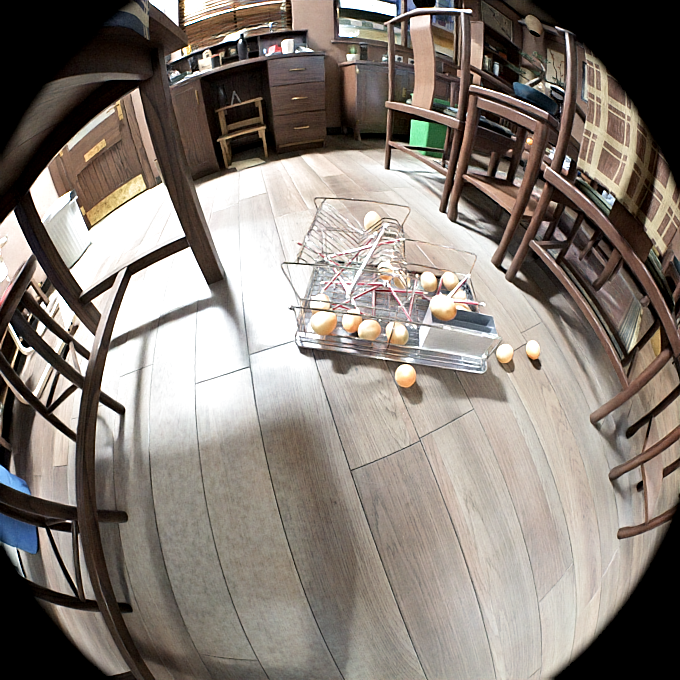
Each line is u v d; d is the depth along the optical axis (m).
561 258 0.689
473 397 0.478
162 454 0.423
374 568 0.316
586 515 0.257
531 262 0.758
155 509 0.354
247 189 1.108
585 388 0.449
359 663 0.194
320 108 1.242
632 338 0.526
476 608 0.231
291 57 0.853
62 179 0.804
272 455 0.434
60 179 0.786
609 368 0.469
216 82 1.078
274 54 0.819
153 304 0.672
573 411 0.421
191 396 0.499
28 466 0.279
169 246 0.550
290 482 0.407
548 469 0.361
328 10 0.706
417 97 0.695
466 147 0.603
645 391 0.364
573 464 0.347
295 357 0.548
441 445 0.430
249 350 0.562
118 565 0.249
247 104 1.367
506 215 0.980
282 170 1.244
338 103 1.603
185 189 0.444
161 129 0.298
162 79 0.201
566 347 0.531
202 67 0.804
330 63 1.231
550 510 0.307
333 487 0.402
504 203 0.572
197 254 0.598
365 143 1.626
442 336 0.449
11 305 0.112
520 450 0.400
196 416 0.476
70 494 0.308
